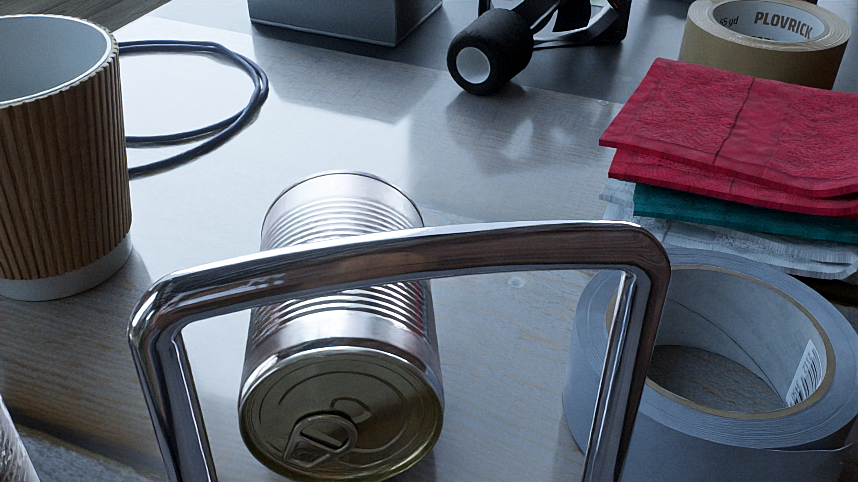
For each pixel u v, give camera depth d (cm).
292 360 26.5
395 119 54.3
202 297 12.3
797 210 39.0
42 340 37.0
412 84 58.6
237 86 57.9
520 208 46.1
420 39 65.7
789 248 40.8
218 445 32.4
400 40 64.8
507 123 54.1
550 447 32.5
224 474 31.3
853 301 39.9
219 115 54.4
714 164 41.0
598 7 71.9
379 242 12.7
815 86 55.1
